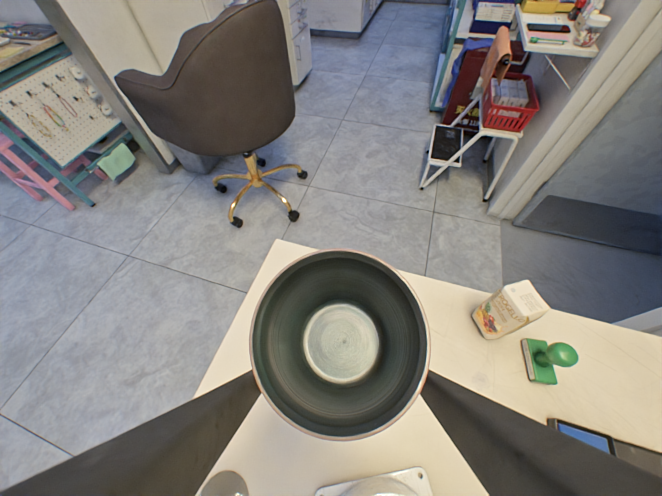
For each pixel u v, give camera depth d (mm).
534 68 1357
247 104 921
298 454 307
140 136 1565
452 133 1574
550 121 1071
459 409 77
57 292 1333
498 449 58
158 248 1462
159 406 1033
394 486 254
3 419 1024
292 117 1150
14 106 1192
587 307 1183
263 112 980
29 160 1973
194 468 63
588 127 996
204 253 1431
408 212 1535
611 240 1320
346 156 1839
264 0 791
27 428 1005
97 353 1156
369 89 2347
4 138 1345
